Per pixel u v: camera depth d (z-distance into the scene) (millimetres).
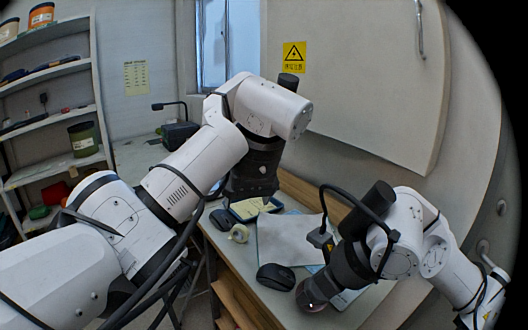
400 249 185
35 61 1019
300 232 673
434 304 499
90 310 139
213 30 1260
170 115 1840
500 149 187
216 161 254
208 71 1491
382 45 299
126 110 1624
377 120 379
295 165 840
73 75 1260
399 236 182
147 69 1546
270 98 268
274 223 715
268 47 576
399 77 299
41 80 1067
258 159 339
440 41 183
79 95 1363
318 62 454
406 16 217
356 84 392
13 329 69
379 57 318
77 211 187
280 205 791
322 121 511
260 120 290
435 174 383
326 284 334
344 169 644
